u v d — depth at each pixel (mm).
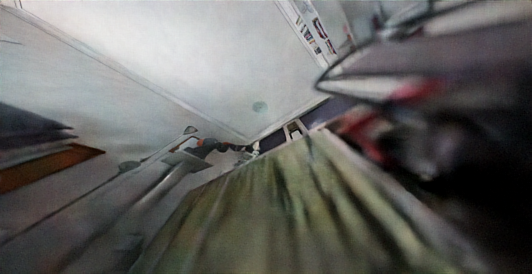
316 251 246
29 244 626
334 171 375
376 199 251
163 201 1112
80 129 1071
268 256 305
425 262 178
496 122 119
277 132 2453
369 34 813
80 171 906
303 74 1913
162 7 1386
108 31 1545
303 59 1760
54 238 678
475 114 134
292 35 1562
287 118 2471
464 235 236
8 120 583
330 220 269
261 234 353
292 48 1664
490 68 149
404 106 194
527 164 118
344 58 465
